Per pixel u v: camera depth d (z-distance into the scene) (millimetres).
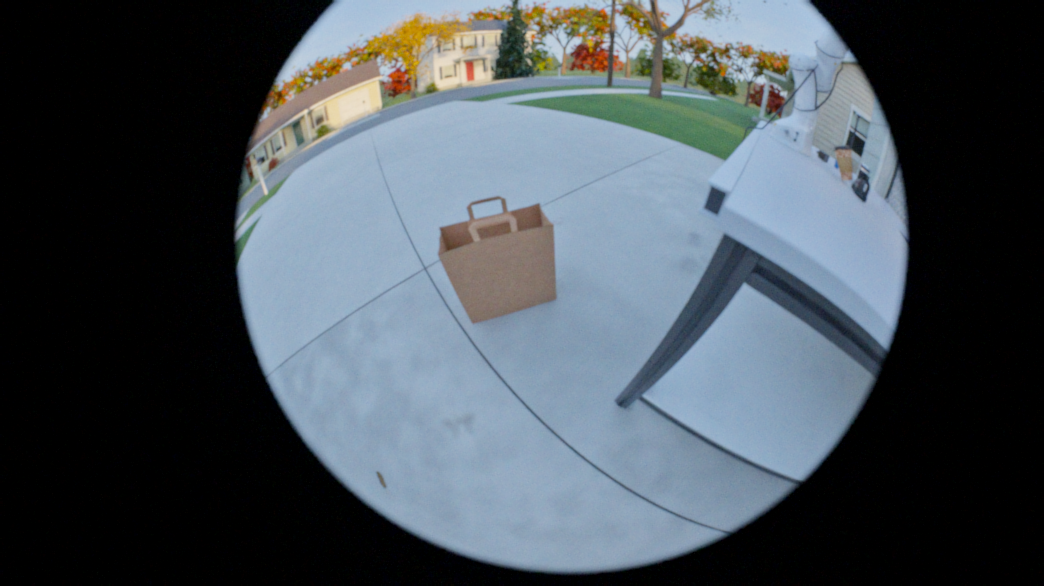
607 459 520
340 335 721
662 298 1022
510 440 561
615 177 1938
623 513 354
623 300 1017
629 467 491
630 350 834
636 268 1164
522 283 873
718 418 419
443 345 805
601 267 1166
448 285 1041
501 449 532
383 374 651
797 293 176
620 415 640
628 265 1179
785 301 182
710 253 1254
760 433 347
